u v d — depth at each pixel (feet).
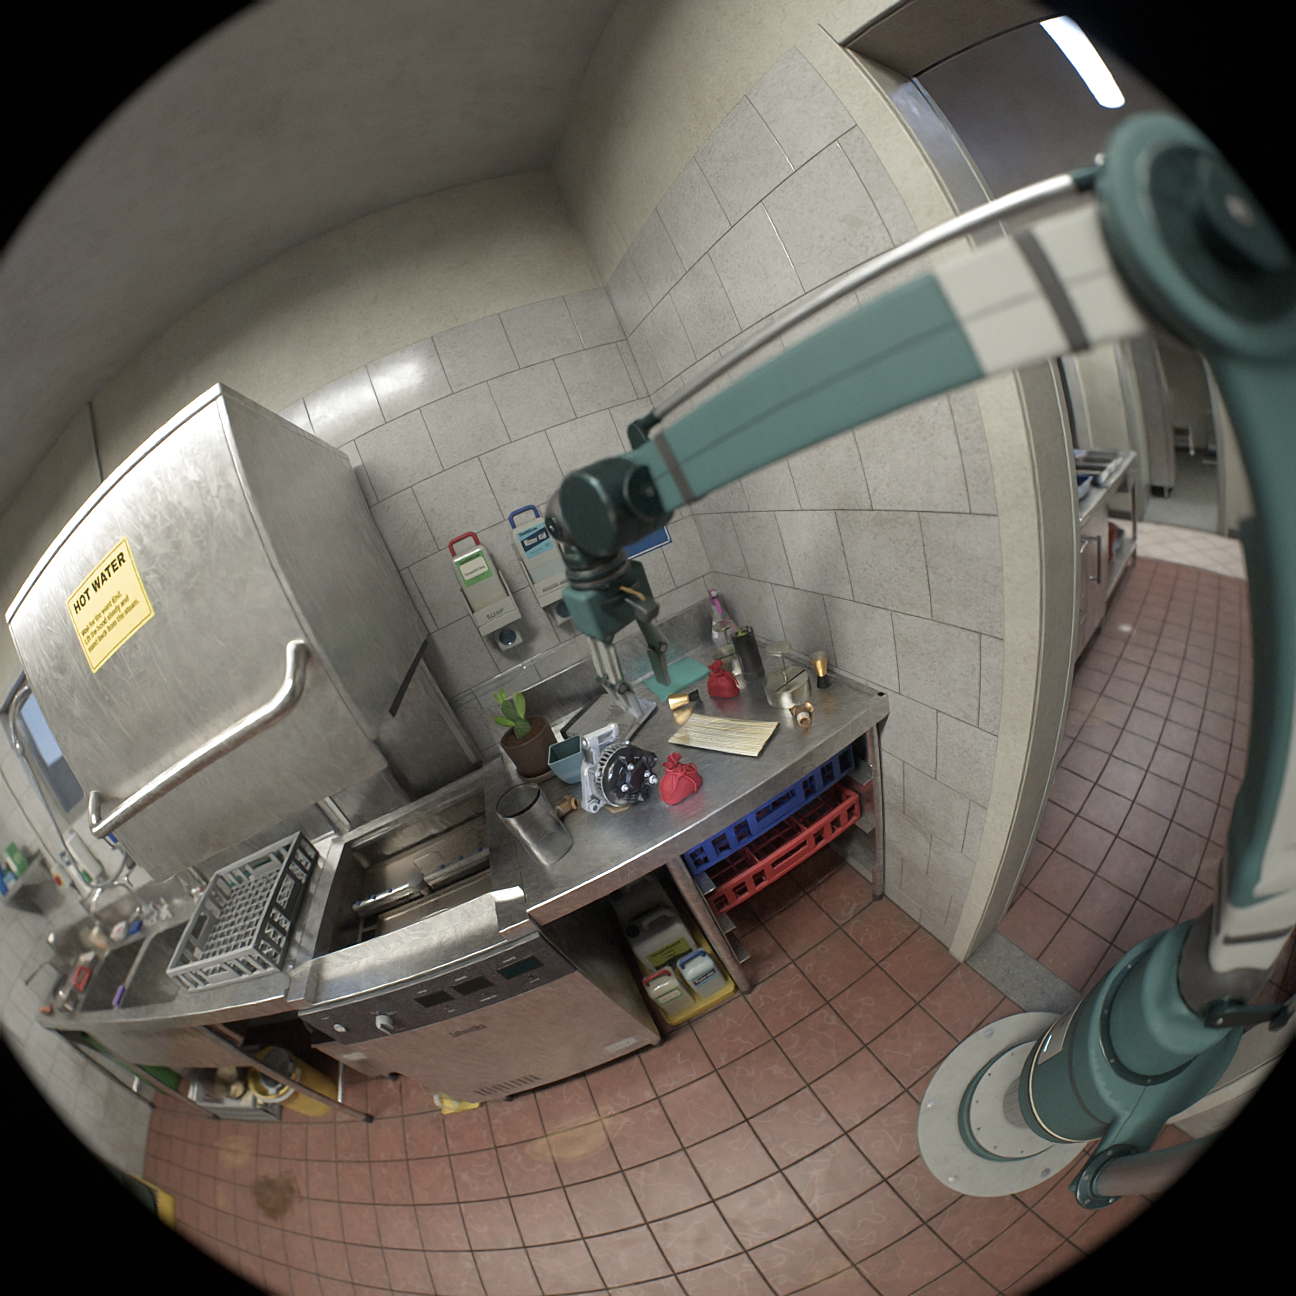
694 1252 1.130
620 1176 2.036
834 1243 0.901
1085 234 0.261
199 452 1.121
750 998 3.633
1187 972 0.358
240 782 1.488
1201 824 2.090
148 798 1.081
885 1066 2.394
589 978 2.571
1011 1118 1.108
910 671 2.618
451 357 3.286
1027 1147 0.815
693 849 3.006
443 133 1.797
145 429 2.140
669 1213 1.583
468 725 4.206
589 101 1.789
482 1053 2.425
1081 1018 0.794
